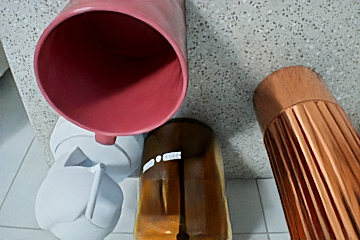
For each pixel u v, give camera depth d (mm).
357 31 238
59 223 204
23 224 311
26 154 392
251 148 327
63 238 211
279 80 251
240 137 316
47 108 291
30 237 300
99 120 185
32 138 416
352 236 139
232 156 335
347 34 240
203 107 291
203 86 275
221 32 241
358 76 267
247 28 239
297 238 167
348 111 294
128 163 264
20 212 322
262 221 322
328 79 270
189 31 241
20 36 241
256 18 233
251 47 250
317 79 246
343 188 160
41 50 147
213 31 241
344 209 151
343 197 156
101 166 217
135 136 268
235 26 238
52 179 213
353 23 234
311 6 226
